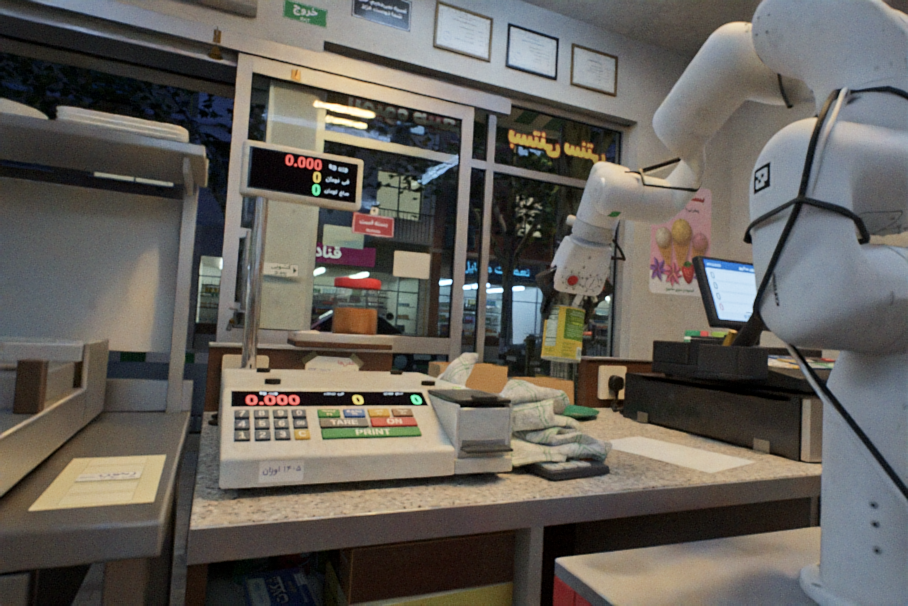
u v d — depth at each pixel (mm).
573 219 1014
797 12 528
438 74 2848
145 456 697
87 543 471
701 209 3508
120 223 995
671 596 469
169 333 1022
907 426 441
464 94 2766
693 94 708
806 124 464
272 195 901
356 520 541
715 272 1283
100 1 2139
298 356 1112
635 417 1240
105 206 986
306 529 521
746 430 982
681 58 3471
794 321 450
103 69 2557
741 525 957
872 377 469
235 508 532
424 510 569
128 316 996
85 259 972
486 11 2914
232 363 1054
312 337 1113
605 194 866
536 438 799
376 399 707
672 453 899
